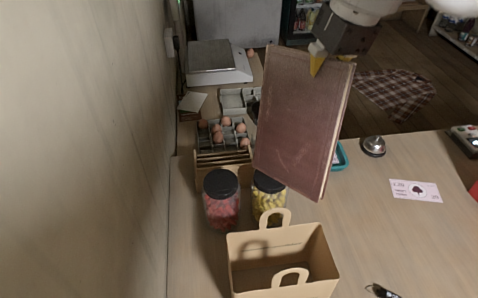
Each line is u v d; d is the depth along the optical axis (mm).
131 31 642
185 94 1530
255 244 702
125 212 475
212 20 3193
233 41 3380
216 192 743
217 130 1271
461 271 770
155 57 948
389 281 754
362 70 3187
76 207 309
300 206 914
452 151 1068
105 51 453
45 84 271
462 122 2586
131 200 517
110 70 469
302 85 502
